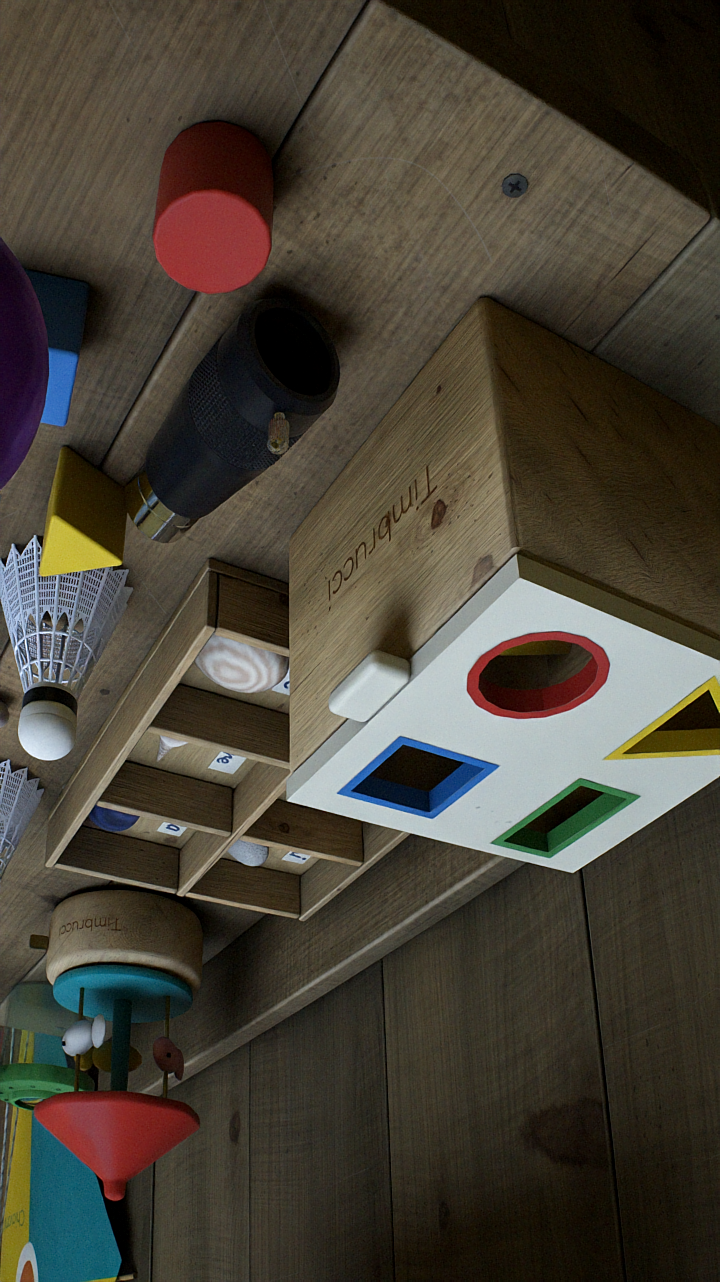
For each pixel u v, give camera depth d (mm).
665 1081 496
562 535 369
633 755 434
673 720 473
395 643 405
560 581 357
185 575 533
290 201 379
